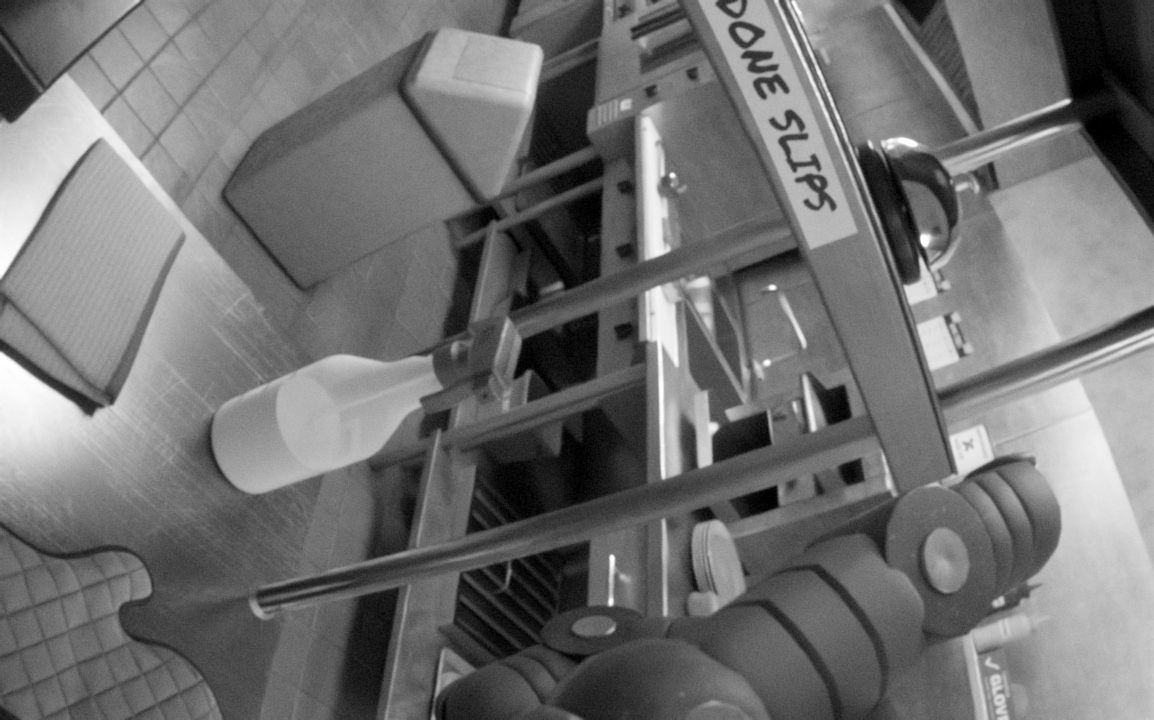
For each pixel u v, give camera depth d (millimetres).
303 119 2246
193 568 655
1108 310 2363
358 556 2233
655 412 1929
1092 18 565
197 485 693
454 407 2582
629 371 2115
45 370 571
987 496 127
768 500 2127
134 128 1947
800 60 334
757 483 540
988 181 2997
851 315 422
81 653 495
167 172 2024
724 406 2782
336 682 1971
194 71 2226
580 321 3558
